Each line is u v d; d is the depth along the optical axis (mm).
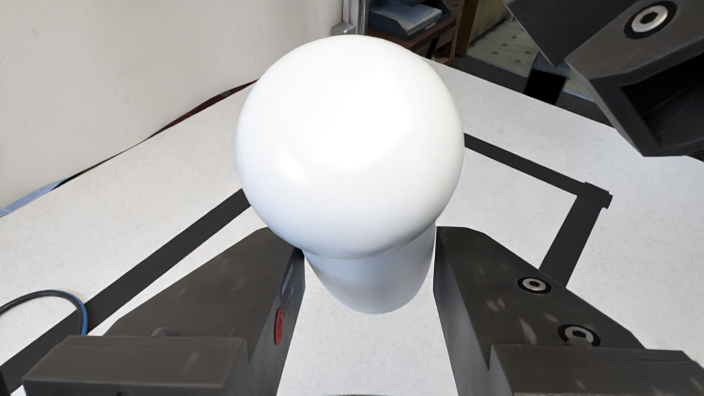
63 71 549
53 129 573
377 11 1451
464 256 128
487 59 2885
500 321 98
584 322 98
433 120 74
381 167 71
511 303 105
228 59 767
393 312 488
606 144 731
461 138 81
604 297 514
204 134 705
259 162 75
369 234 75
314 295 500
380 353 454
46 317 466
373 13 1381
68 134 591
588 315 100
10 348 440
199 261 527
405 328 475
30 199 813
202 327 96
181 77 706
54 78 545
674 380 71
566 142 730
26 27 497
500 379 75
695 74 87
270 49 822
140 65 633
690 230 597
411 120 73
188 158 661
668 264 553
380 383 431
